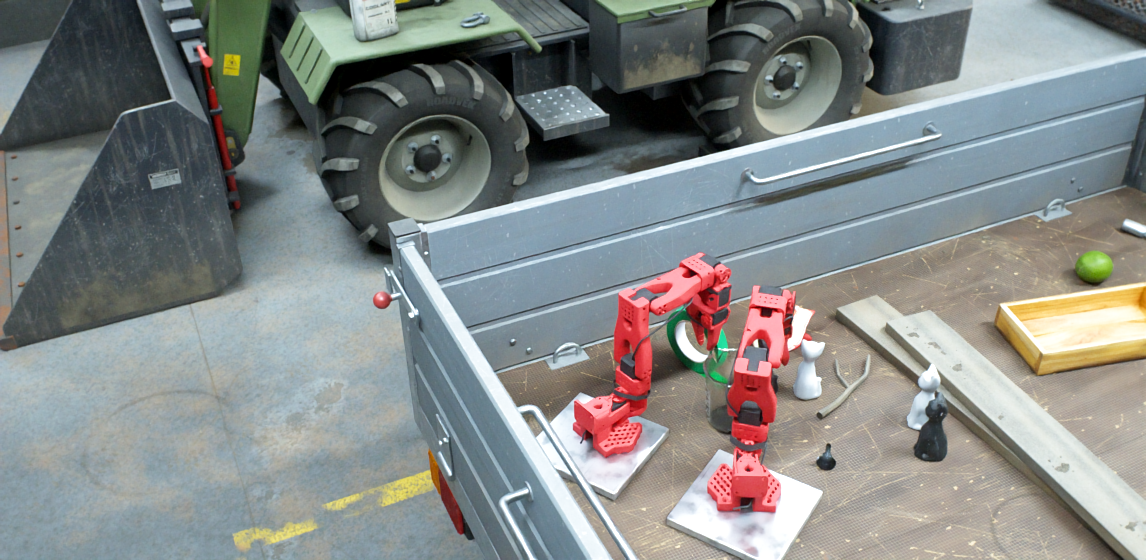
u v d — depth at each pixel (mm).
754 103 3467
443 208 3203
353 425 2654
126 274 2958
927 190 2162
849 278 2153
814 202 2049
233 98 3269
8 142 3800
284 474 2522
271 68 3866
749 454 1624
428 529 2373
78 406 2736
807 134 1963
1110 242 2238
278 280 3177
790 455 1749
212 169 2904
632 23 3112
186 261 3012
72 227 2827
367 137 2934
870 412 1830
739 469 1602
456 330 1507
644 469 1730
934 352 1887
